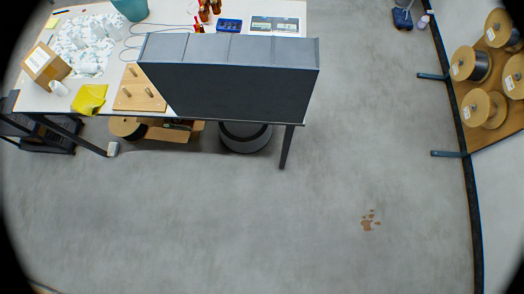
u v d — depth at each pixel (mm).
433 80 2095
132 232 1658
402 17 2268
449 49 2029
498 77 1438
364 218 1702
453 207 1725
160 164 1823
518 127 1273
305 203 1737
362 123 1945
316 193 1760
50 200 1717
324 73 2099
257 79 688
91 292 1513
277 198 1747
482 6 1560
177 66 650
